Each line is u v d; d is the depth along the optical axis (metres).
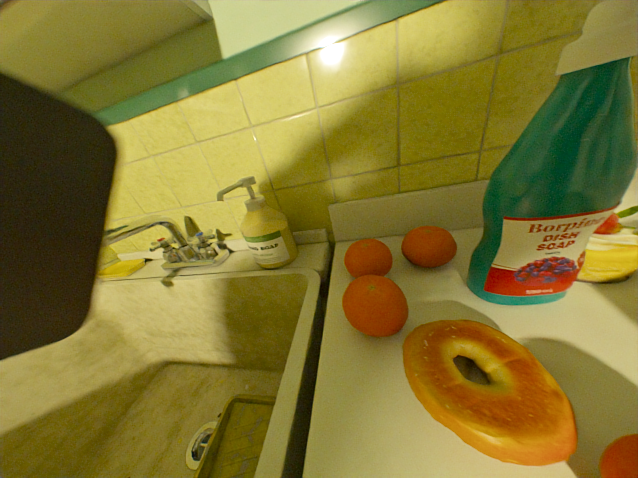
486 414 0.108
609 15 0.099
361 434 0.132
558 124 0.120
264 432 0.357
